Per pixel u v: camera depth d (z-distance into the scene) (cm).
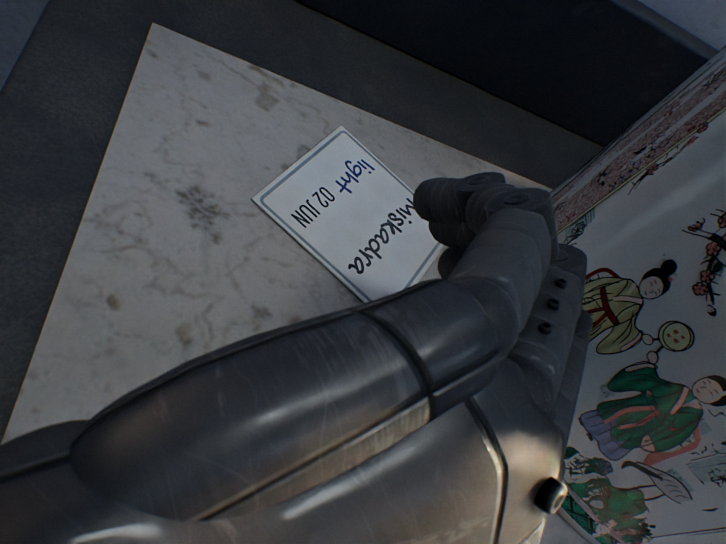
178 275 19.8
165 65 24.0
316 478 8.0
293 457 7.7
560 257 13.9
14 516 6.8
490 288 9.6
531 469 9.7
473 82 34.7
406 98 31.2
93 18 23.7
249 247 21.7
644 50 32.6
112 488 7.1
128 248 19.4
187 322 19.1
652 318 17.4
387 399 8.2
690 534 19.3
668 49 32.5
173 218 20.7
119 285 18.6
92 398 16.7
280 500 7.9
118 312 18.2
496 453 9.1
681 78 34.1
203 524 7.3
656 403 17.7
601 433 19.4
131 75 23.2
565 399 12.9
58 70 21.7
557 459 10.5
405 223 25.9
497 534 9.9
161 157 21.7
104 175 20.3
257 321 20.3
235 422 7.6
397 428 8.4
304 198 23.8
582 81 34.5
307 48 29.3
